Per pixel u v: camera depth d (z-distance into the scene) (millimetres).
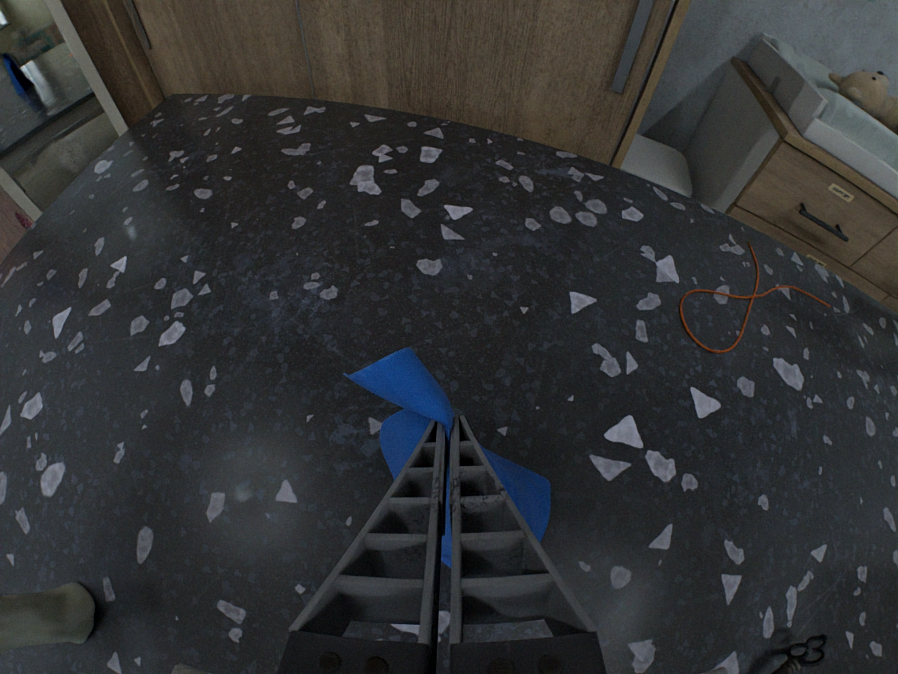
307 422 306
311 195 440
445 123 526
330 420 307
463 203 436
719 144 777
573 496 280
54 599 172
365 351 339
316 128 519
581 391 325
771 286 399
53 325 341
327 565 250
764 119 565
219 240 404
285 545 255
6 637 118
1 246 744
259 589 236
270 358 333
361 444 298
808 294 394
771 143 540
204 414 303
